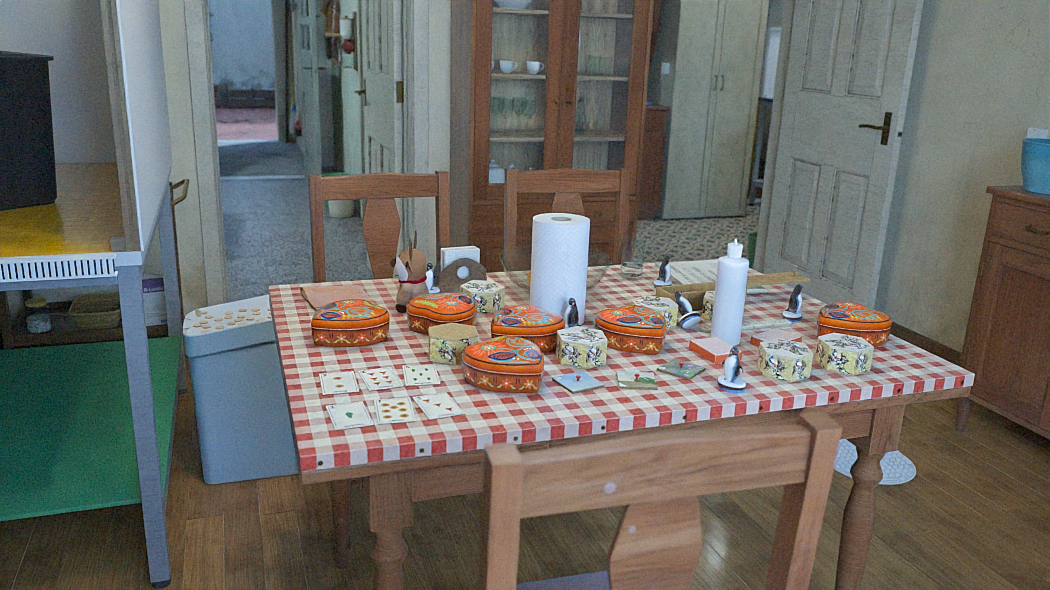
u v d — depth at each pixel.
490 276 2.232
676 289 2.052
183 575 2.210
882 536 2.501
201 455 2.615
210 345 2.485
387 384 1.535
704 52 6.362
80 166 2.913
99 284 1.900
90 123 2.949
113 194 2.482
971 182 3.626
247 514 2.490
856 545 1.815
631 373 1.615
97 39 2.883
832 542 2.462
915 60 3.876
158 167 2.448
